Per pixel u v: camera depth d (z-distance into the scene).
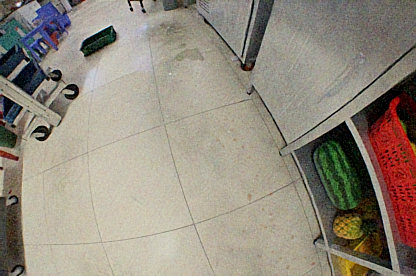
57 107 0.764
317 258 0.448
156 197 0.574
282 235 0.511
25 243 0.363
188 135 0.684
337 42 0.202
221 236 0.518
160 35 1.031
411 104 0.185
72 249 0.427
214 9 0.692
